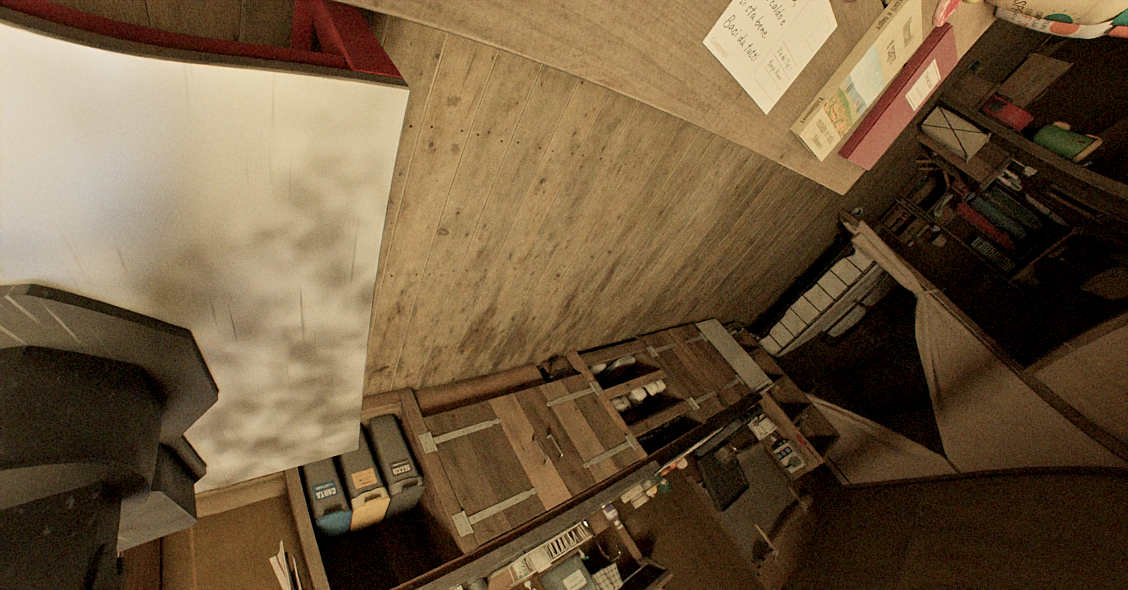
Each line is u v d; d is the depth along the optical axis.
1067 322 3.721
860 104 0.432
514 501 1.664
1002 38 2.699
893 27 0.344
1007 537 2.071
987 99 2.693
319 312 0.297
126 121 0.144
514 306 1.820
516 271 1.634
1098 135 3.435
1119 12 0.355
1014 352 4.104
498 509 1.607
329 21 0.259
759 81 0.324
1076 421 2.386
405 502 1.626
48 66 0.122
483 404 1.963
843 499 3.532
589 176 1.443
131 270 0.188
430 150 1.032
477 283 1.556
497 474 1.726
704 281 2.936
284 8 0.624
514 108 1.072
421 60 0.845
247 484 1.689
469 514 1.541
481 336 1.857
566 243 1.675
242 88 0.165
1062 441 2.460
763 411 3.620
